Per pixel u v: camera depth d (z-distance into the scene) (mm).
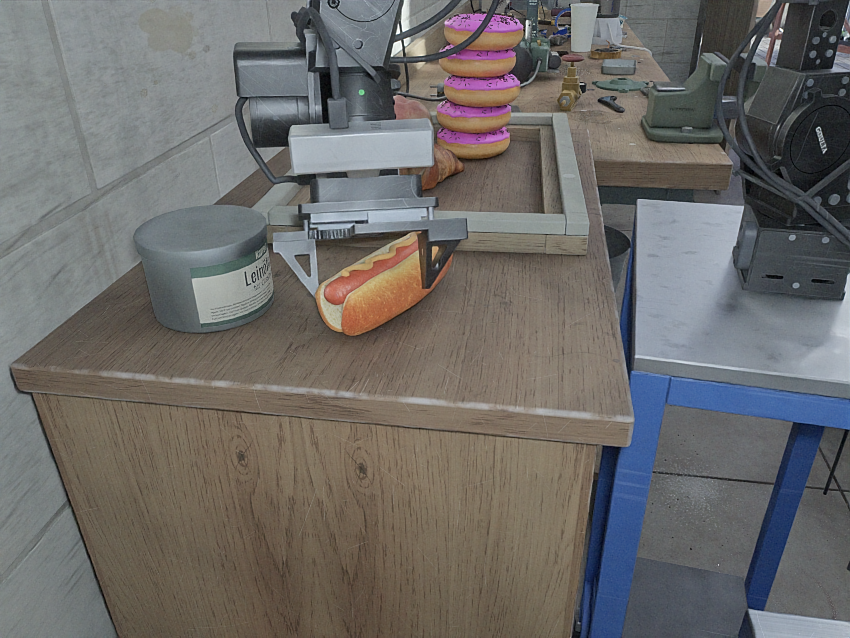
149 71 738
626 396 465
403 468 514
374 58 486
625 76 1814
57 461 575
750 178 668
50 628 640
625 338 980
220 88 902
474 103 910
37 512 611
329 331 549
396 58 552
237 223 566
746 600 1048
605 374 489
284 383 486
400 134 427
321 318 568
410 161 436
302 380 489
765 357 570
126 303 598
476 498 516
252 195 844
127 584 641
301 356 517
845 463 1780
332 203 507
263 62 486
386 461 513
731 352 577
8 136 551
